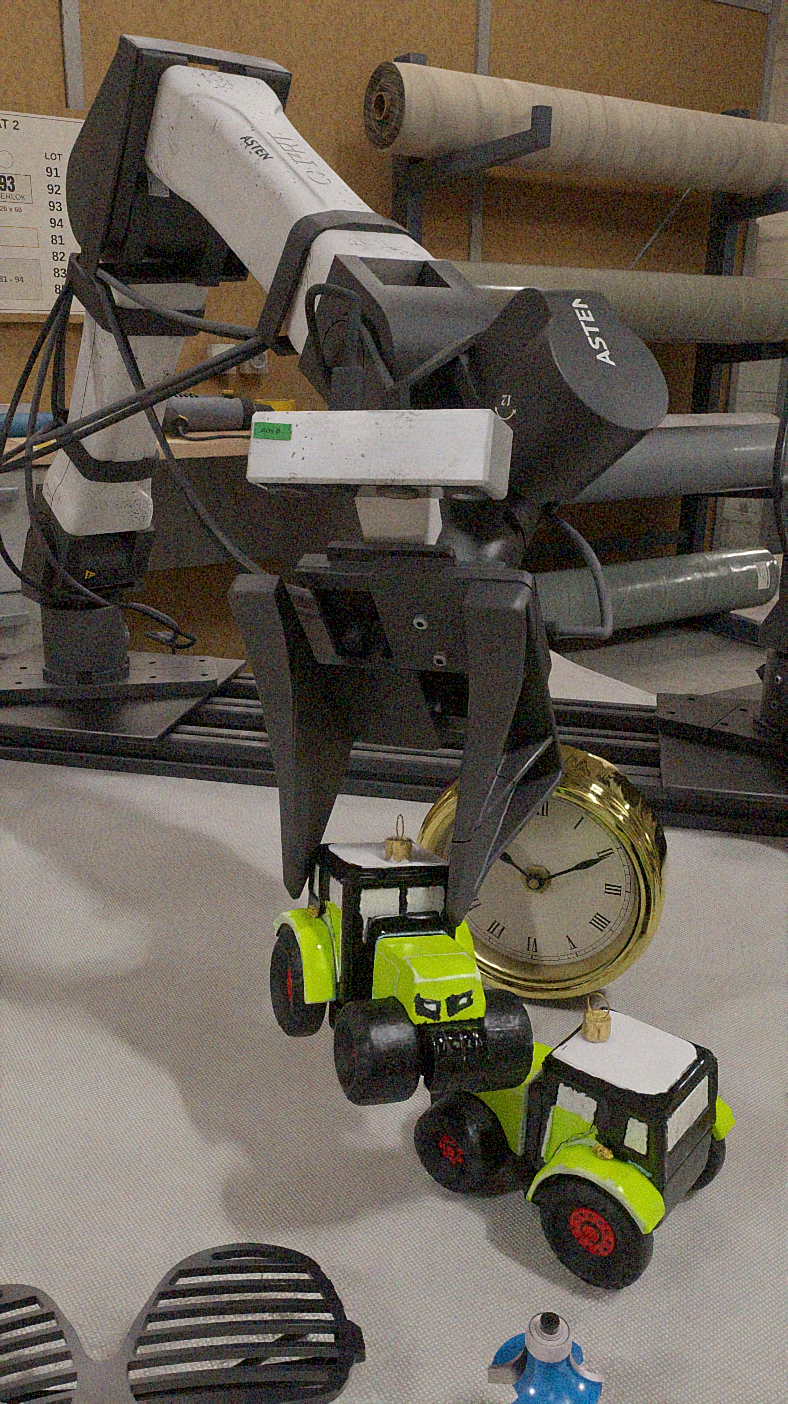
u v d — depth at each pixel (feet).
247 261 1.834
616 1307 1.231
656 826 1.721
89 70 8.411
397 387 1.474
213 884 2.138
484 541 1.456
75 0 8.199
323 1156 1.445
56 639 2.772
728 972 1.880
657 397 1.410
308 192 1.735
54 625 2.762
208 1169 1.419
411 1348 1.177
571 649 11.774
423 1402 1.118
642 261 11.732
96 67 8.431
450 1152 1.378
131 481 2.525
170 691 2.841
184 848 2.281
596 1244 1.246
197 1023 1.714
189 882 2.144
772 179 10.937
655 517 12.876
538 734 1.413
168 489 9.506
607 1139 1.238
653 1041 1.299
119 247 2.105
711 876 2.210
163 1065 1.615
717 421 11.495
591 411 1.333
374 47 9.540
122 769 2.651
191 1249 1.296
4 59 8.093
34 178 8.332
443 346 1.590
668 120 10.017
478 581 1.260
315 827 1.468
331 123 9.525
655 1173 1.210
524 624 1.237
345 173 9.716
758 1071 1.630
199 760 2.622
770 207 11.143
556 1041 1.689
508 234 10.767
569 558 12.347
